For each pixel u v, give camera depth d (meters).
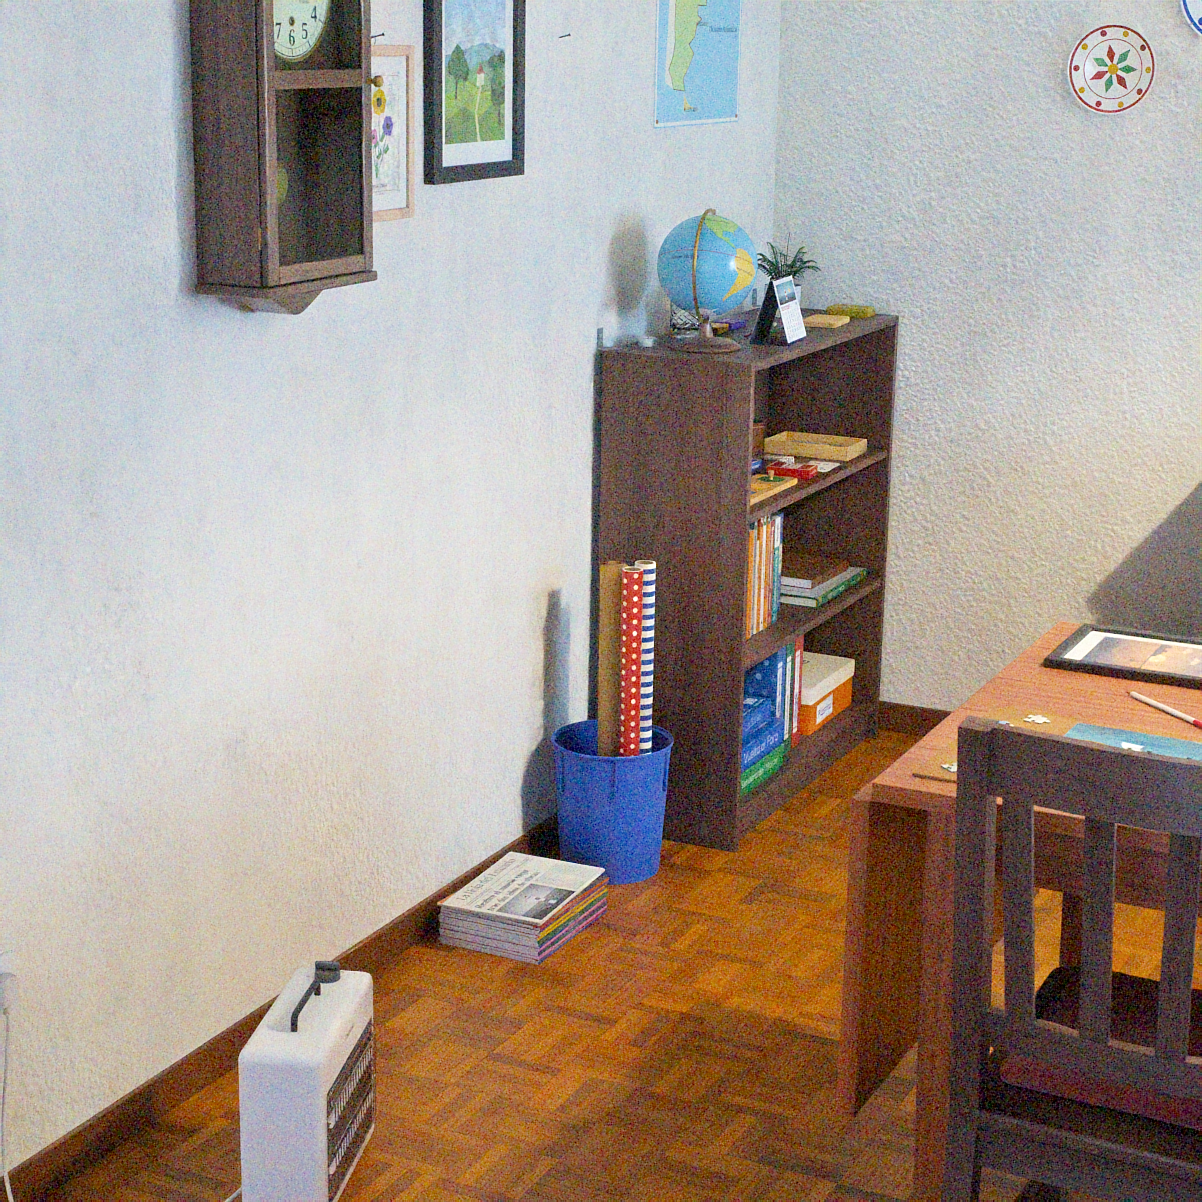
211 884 3.453
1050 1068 2.542
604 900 4.196
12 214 2.856
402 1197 3.179
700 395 4.324
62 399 2.990
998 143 4.892
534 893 4.074
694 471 4.366
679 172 4.669
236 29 3.097
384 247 3.667
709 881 4.364
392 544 3.812
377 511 3.754
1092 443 4.946
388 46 3.572
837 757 5.078
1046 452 4.997
